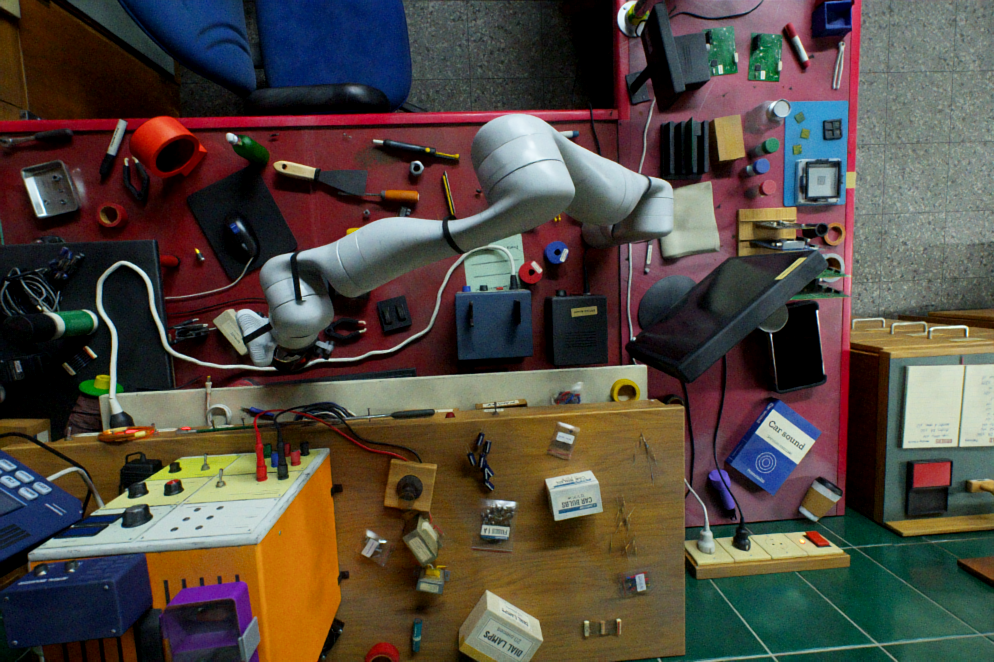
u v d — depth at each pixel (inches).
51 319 32.89
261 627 18.90
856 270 78.95
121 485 26.85
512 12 71.38
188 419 33.86
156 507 21.32
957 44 76.44
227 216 40.61
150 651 18.37
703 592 37.70
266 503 21.25
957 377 44.66
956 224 79.36
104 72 53.56
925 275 79.86
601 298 40.65
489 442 28.83
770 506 47.66
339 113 54.68
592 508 28.21
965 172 78.60
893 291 79.75
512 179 17.46
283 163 40.32
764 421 45.62
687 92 43.16
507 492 29.61
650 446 29.96
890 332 54.22
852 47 43.78
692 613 35.45
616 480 30.02
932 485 45.41
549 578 30.35
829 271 39.71
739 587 38.12
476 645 28.54
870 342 49.11
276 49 52.96
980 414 45.06
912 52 76.07
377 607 29.76
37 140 39.52
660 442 29.98
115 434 29.67
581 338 40.85
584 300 40.57
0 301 35.96
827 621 34.09
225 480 24.01
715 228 44.32
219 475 23.32
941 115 77.39
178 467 25.47
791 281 31.72
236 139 36.25
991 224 79.78
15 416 37.22
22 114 42.75
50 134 39.21
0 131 39.65
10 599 16.32
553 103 73.06
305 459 26.45
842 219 45.30
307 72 53.30
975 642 31.67
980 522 45.19
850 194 45.11
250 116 44.45
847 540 43.95
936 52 76.33
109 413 33.45
